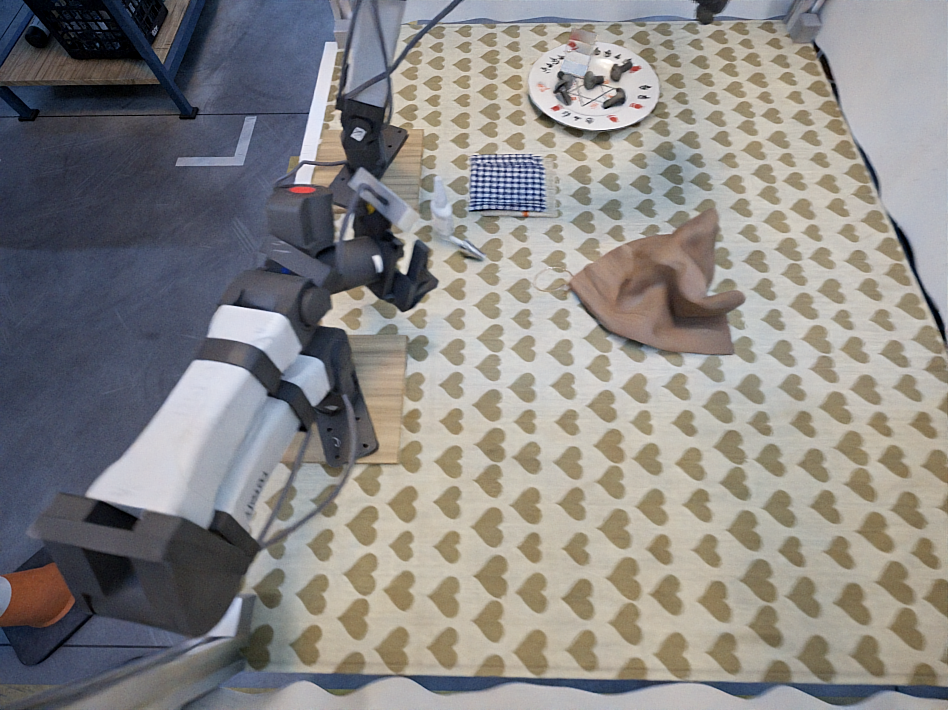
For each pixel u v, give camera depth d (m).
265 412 0.427
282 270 0.453
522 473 0.592
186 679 0.424
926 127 0.693
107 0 1.588
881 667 0.501
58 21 1.776
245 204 1.821
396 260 0.531
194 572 0.304
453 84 0.892
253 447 0.401
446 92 0.884
